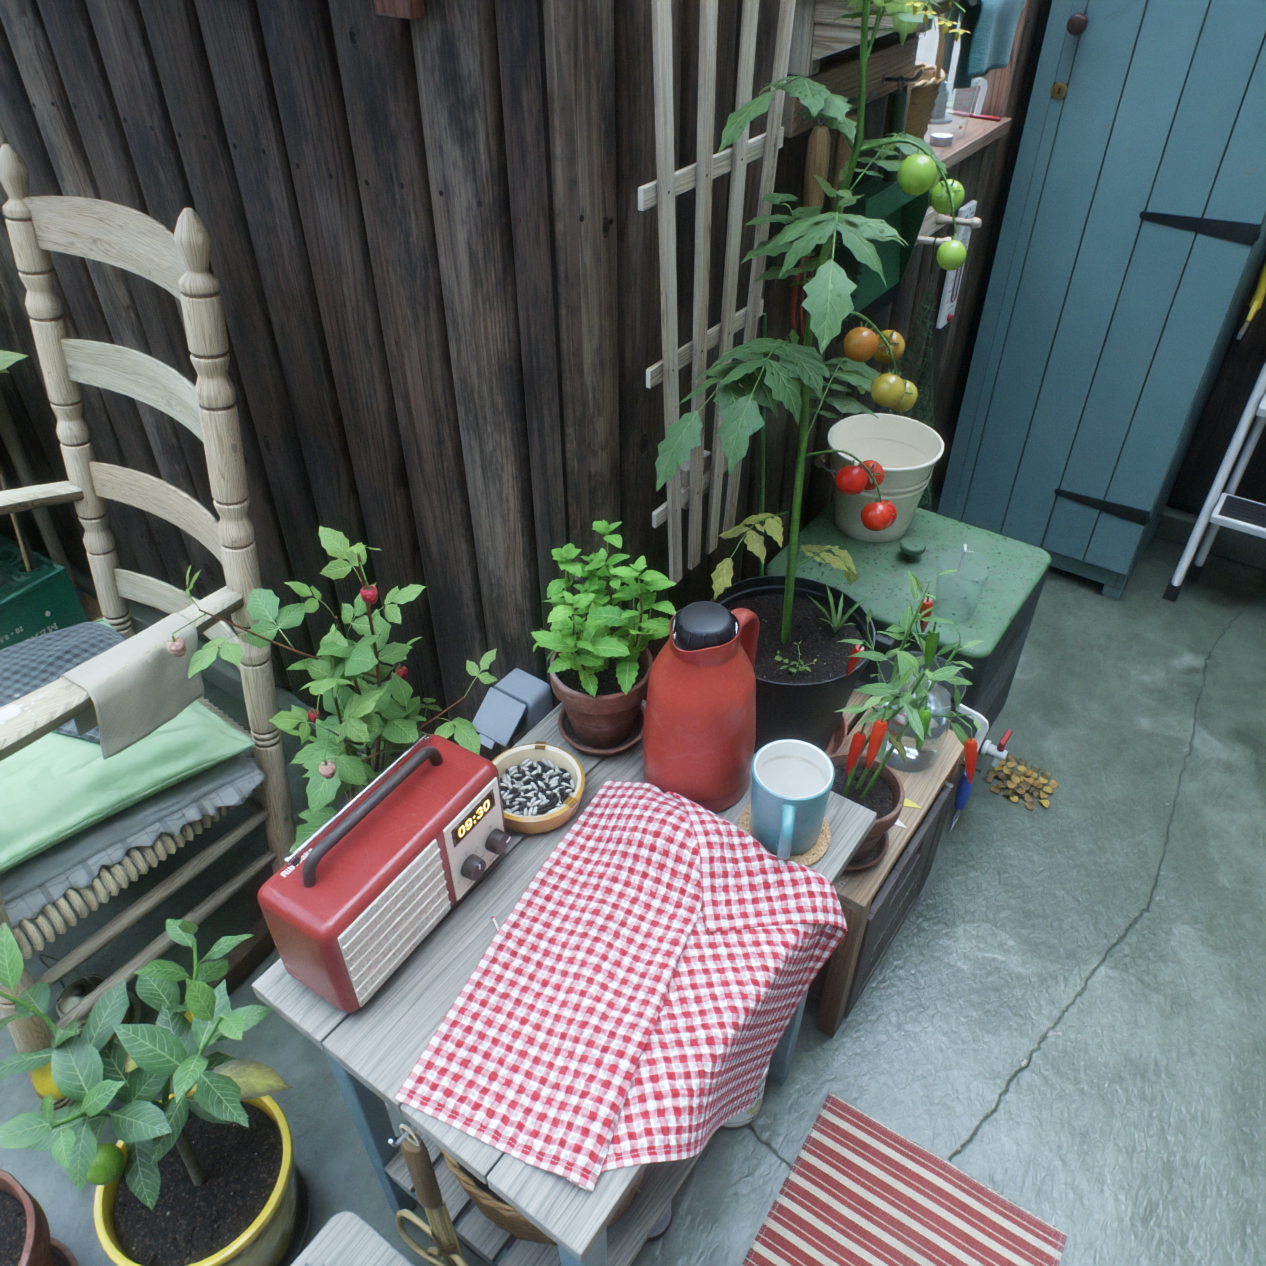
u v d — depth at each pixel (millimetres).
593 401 1122
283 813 1529
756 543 1218
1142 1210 1328
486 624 1435
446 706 1658
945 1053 1495
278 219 1227
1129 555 2234
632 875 1031
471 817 974
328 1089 1459
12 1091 1460
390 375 1269
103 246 1277
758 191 1245
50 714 1086
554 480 1179
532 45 892
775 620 1456
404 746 1206
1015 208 1996
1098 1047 1500
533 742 1205
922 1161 1370
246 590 1306
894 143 1048
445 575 1421
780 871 1030
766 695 1341
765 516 1248
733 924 1002
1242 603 2317
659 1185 1194
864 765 1350
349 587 1602
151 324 1533
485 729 1389
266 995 952
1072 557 2317
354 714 1057
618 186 1038
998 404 2228
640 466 1263
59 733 1328
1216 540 2440
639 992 939
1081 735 1996
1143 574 2405
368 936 888
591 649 1043
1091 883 1726
